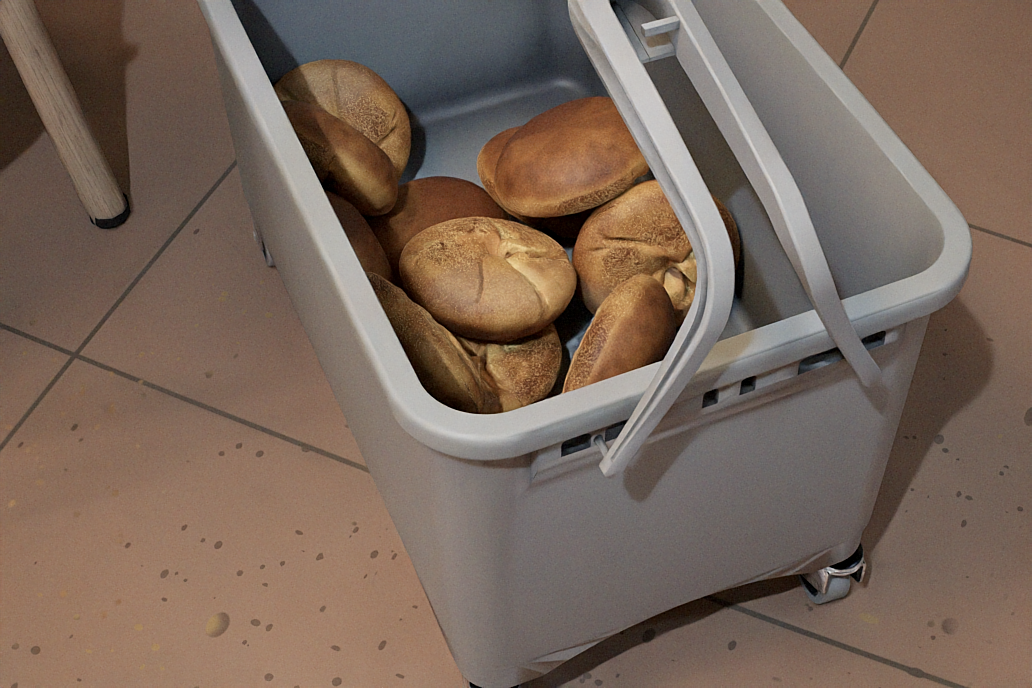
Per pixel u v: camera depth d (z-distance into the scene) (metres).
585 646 0.988
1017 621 1.091
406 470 0.913
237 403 1.222
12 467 1.184
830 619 1.096
